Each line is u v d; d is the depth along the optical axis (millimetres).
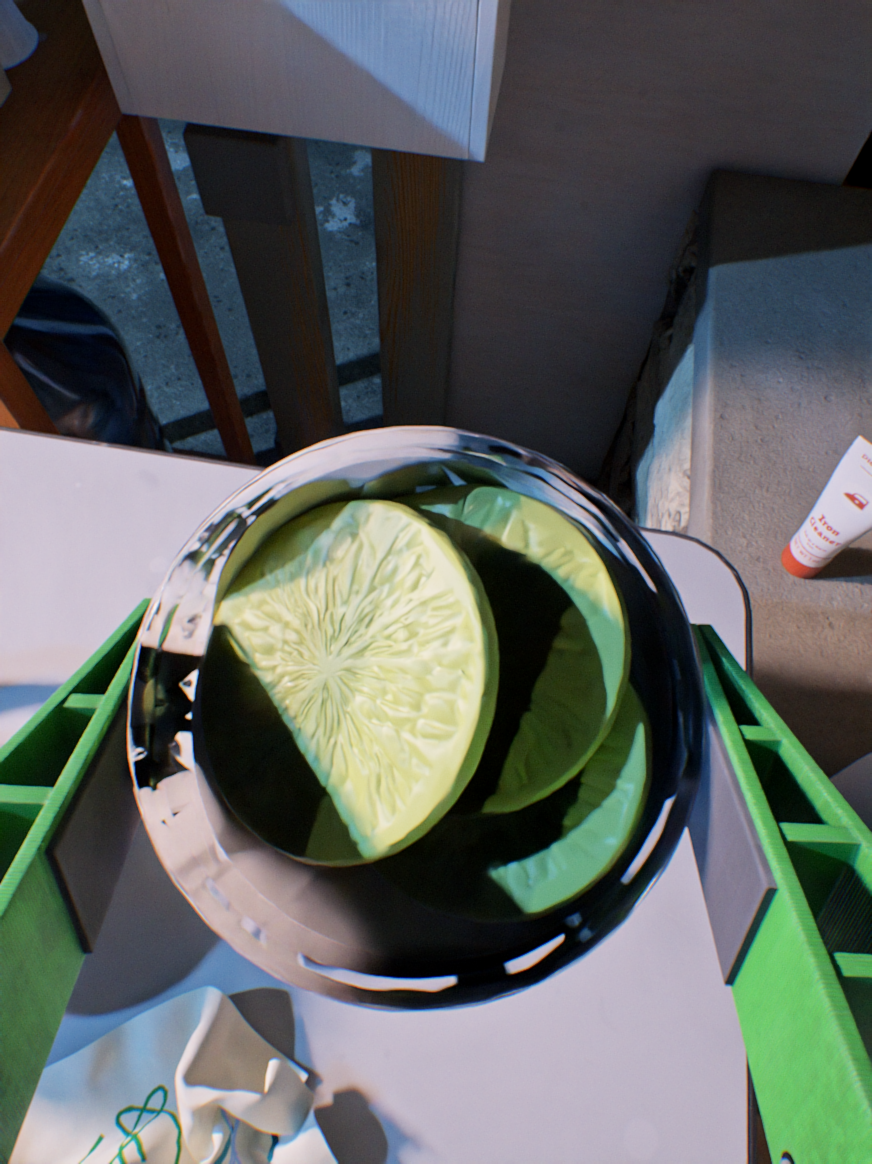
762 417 672
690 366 783
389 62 542
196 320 934
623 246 923
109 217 1570
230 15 531
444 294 968
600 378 1117
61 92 616
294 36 537
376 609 104
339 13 518
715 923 94
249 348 1436
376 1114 300
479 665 94
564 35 735
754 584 604
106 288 1489
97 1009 313
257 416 1371
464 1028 313
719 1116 303
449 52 529
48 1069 301
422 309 995
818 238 767
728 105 766
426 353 1063
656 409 873
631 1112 303
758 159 807
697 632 113
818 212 783
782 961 78
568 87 775
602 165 840
